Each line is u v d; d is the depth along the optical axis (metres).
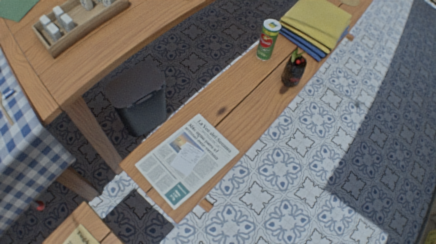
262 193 1.302
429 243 1.026
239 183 1.320
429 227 1.123
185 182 0.847
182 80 1.597
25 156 0.576
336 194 1.317
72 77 0.660
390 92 1.704
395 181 1.367
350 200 1.303
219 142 0.924
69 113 0.740
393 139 1.510
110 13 0.761
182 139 0.919
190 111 0.980
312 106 1.578
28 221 1.093
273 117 0.994
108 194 1.232
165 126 0.944
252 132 0.958
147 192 0.837
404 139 1.517
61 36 0.682
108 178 1.272
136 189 1.261
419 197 1.317
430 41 2.139
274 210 1.262
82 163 1.295
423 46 2.065
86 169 1.281
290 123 1.509
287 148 1.432
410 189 1.343
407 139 1.519
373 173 1.387
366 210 1.276
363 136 1.504
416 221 1.239
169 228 1.183
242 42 1.788
